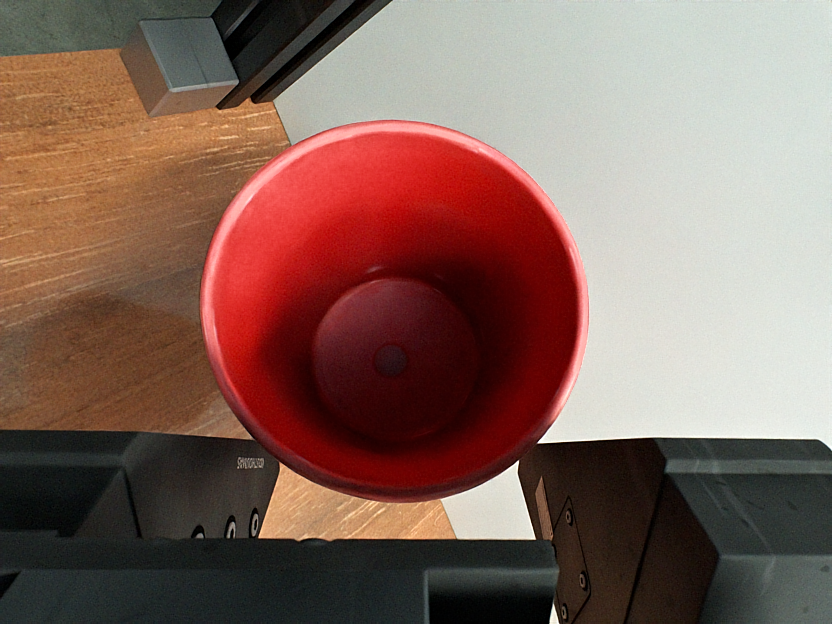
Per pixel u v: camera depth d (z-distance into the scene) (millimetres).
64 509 66
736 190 197
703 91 191
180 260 296
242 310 162
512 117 243
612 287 244
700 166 201
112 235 275
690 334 229
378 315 237
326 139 161
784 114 179
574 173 234
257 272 171
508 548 58
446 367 232
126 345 273
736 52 181
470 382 231
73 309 259
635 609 84
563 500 121
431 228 206
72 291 260
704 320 223
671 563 74
